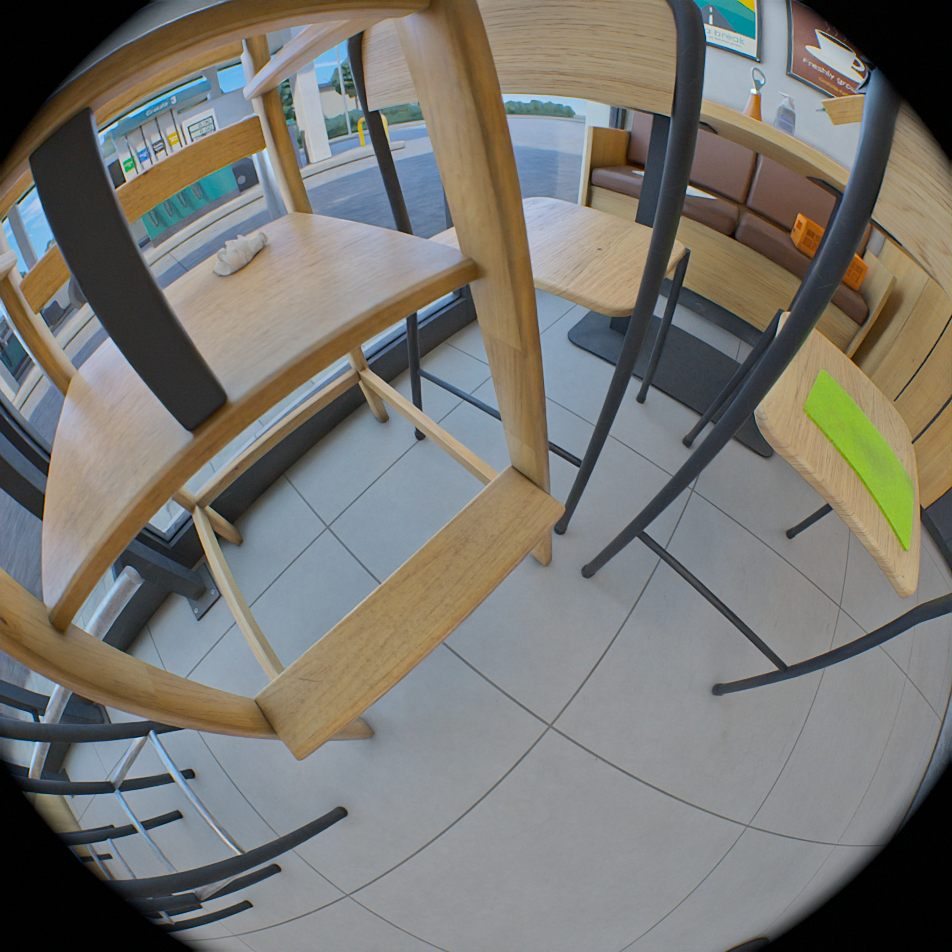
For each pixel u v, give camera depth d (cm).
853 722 29.6
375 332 17.4
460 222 17.4
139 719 39.2
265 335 16.1
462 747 46.2
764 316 87.0
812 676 42.0
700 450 31.0
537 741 46.3
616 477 73.8
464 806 39.6
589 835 34.0
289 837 23.3
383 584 32.4
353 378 66.2
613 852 30.7
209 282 22.9
